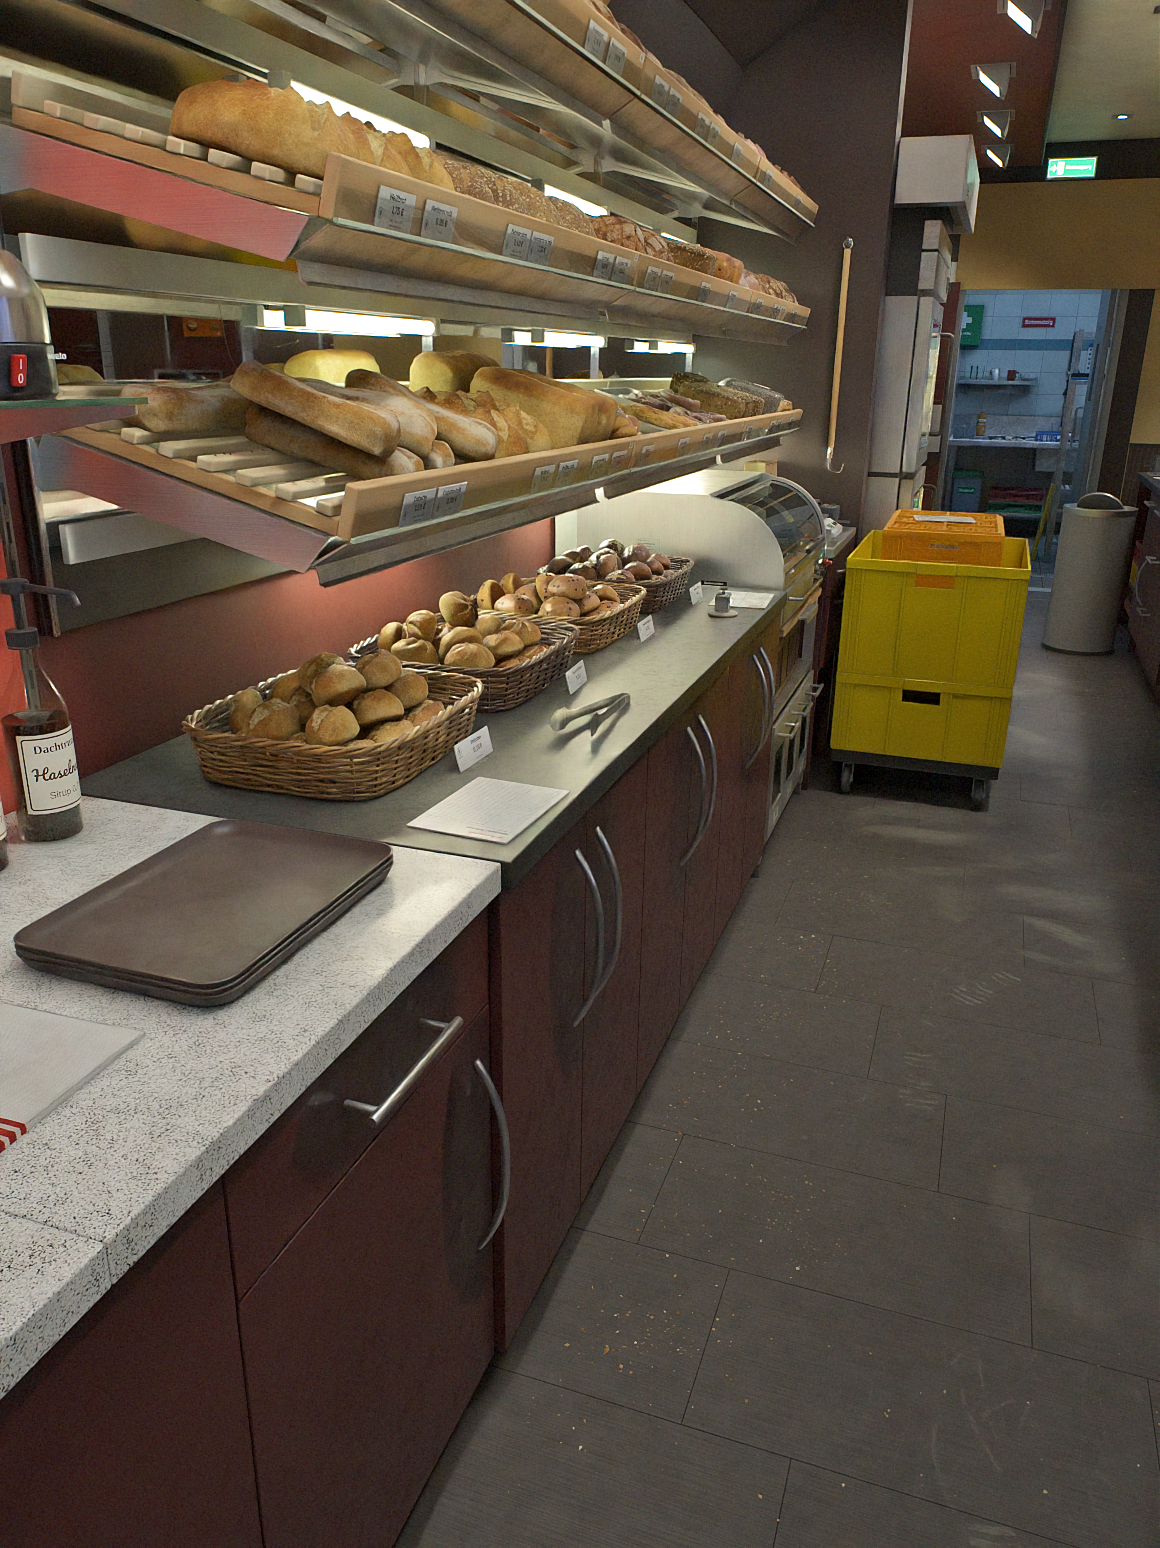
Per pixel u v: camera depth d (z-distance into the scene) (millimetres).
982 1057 2623
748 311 3335
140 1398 889
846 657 4064
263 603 2072
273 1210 1043
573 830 1687
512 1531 1540
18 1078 968
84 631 1664
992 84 5121
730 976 2958
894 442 4560
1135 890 3486
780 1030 2719
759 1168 2248
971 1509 1579
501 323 2772
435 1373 1476
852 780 4241
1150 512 6147
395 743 1597
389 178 1367
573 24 1850
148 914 1231
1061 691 5666
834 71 4057
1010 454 11325
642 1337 1852
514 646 2155
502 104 2539
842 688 4104
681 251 2910
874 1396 1751
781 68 4109
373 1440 1318
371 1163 1222
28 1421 774
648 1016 2297
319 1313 1153
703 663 2394
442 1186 1419
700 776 2478
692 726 2344
